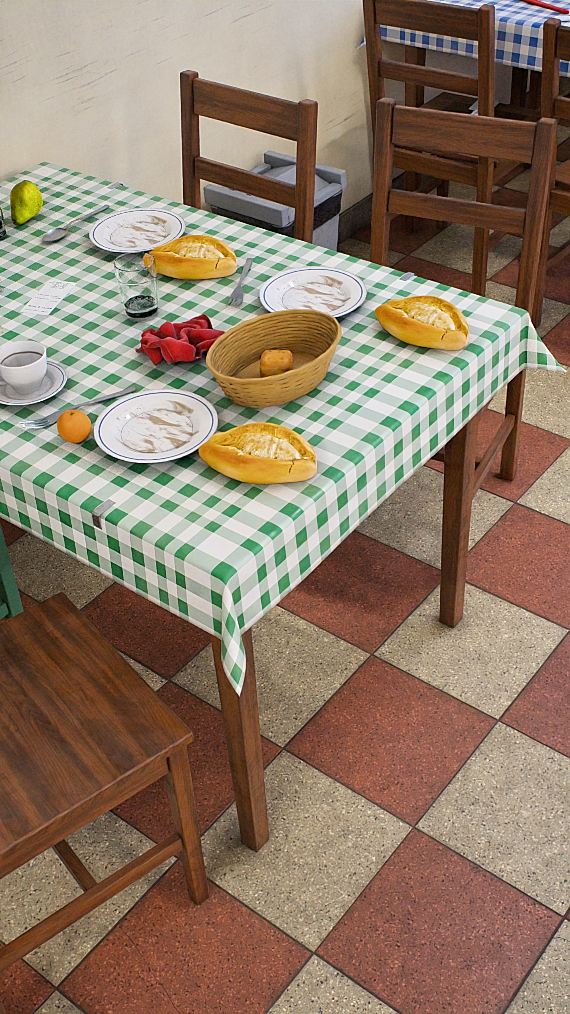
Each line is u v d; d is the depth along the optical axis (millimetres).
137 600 2561
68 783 1637
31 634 1868
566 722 2237
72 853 1840
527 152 2342
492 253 3704
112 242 2247
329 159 3601
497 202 3982
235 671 1535
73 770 1654
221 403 1817
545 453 2889
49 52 2591
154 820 2114
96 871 2038
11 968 1906
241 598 1556
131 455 1696
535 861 2008
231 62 3080
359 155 3725
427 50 3815
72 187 2472
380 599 2523
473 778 2148
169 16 2841
